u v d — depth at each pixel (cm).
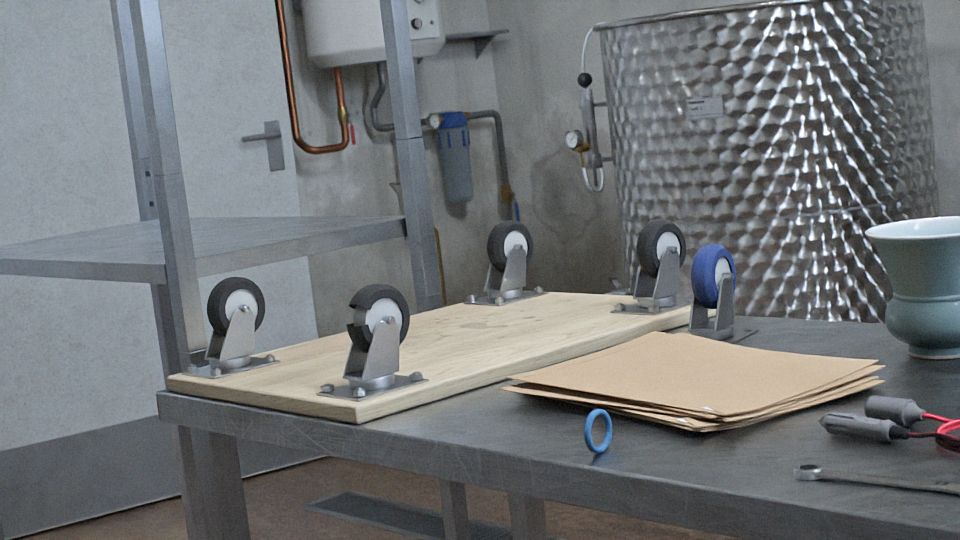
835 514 108.5
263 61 446.7
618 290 373.3
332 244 215.2
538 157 528.9
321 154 487.9
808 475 116.1
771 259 338.7
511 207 531.9
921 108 349.4
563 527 368.3
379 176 504.3
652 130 350.0
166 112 192.6
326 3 450.4
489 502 397.6
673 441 133.2
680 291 352.1
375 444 151.8
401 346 186.6
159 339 289.9
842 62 333.0
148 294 429.7
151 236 245.1
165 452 434.6
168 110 192.8
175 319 196.8
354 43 448.8
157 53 191.5
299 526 395.6
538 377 156.7
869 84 336.1
